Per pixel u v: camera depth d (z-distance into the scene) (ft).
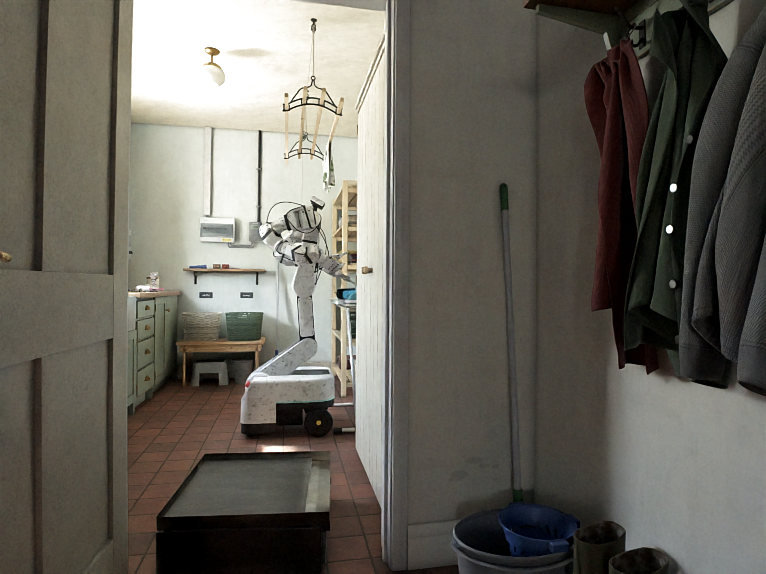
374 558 5.508
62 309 3.465
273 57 11.132
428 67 5.410
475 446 5.504
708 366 2.595
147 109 14.448
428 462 5.390
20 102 2.979
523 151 5.641
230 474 6.441
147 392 13.084
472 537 4.745
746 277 2.268
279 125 15.913
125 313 4.708
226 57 11.129
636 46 3.843
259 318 15.383
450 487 5.441
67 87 3.576
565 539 4.179
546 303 5.433
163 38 10.245
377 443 6.748
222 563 5.100
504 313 5.583
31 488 3.133
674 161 3.034
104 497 4.310
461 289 5.477
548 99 5.411
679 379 3.554
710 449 3.275
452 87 5.466
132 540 5.812
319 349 16.870
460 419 5.469
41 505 3.181
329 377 10.146
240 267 16.342
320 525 5.253
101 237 4.237
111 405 4.401
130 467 8.167
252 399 9.668
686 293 2.623
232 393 13.939
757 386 2.156
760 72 2.417
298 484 6.144
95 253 4.117
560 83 5.169
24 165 3.038
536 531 4.756
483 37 5.546
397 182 5.292
